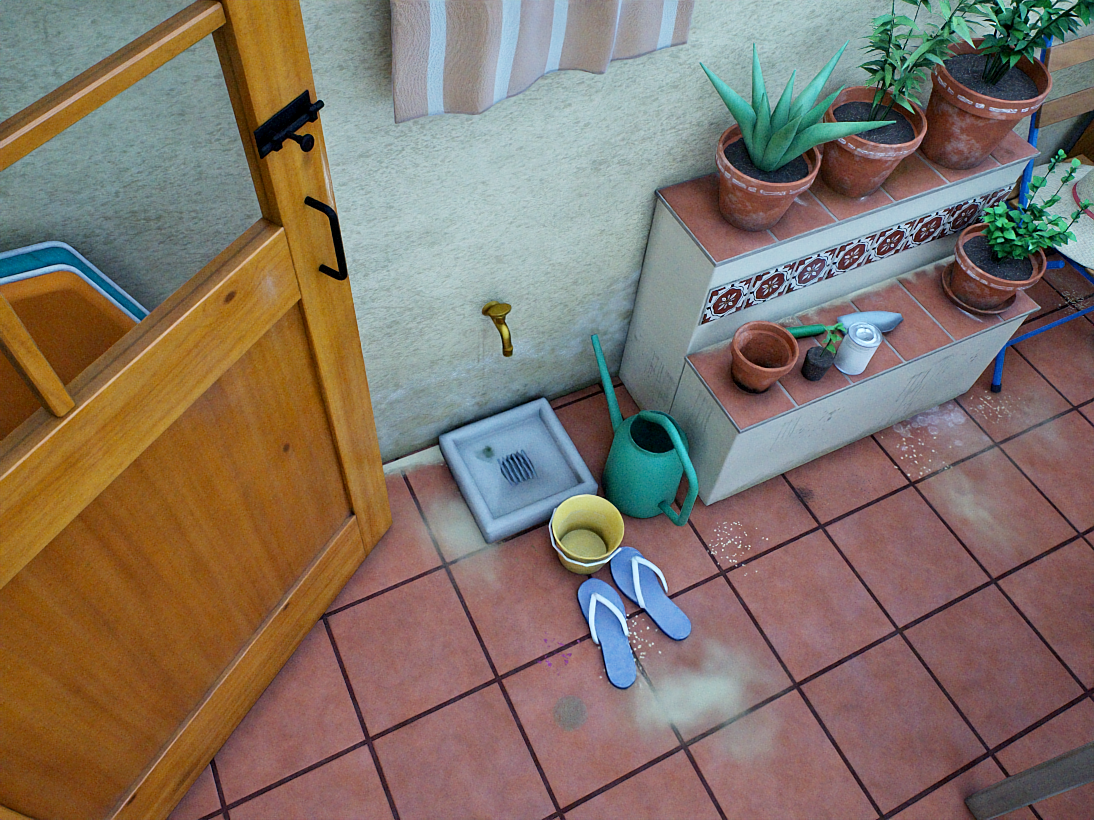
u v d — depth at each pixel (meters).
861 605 2.006
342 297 1.366
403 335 1.807
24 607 1.047
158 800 1.586
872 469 2.228
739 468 2.029
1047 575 2.081
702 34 1.545
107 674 1.272
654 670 1.886
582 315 2.054
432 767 1.744
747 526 2.108
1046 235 1.887
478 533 2.051
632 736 1.803
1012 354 2.487
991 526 2.150
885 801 1.760
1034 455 2.284
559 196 1.698
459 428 2.143
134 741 1.433
